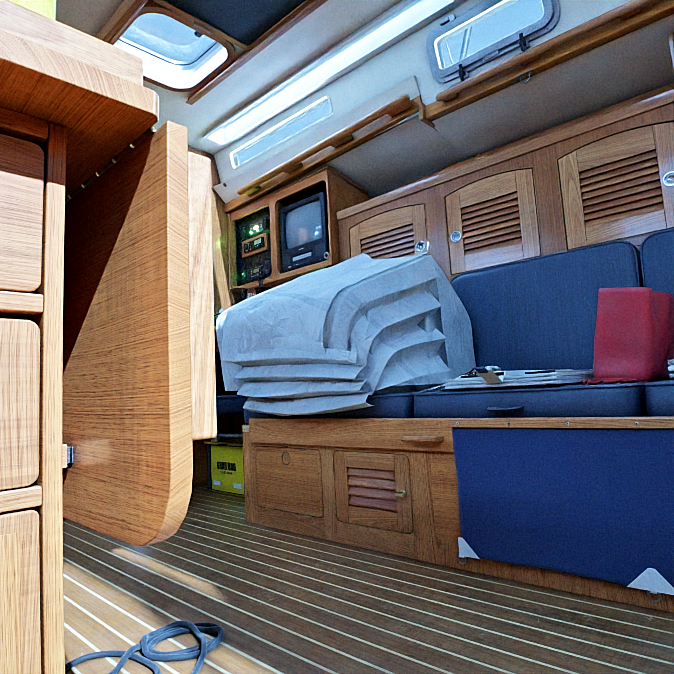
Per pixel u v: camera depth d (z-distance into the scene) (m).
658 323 1.237
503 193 1.925
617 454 1.038
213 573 1.354
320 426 1.633
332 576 1.292
